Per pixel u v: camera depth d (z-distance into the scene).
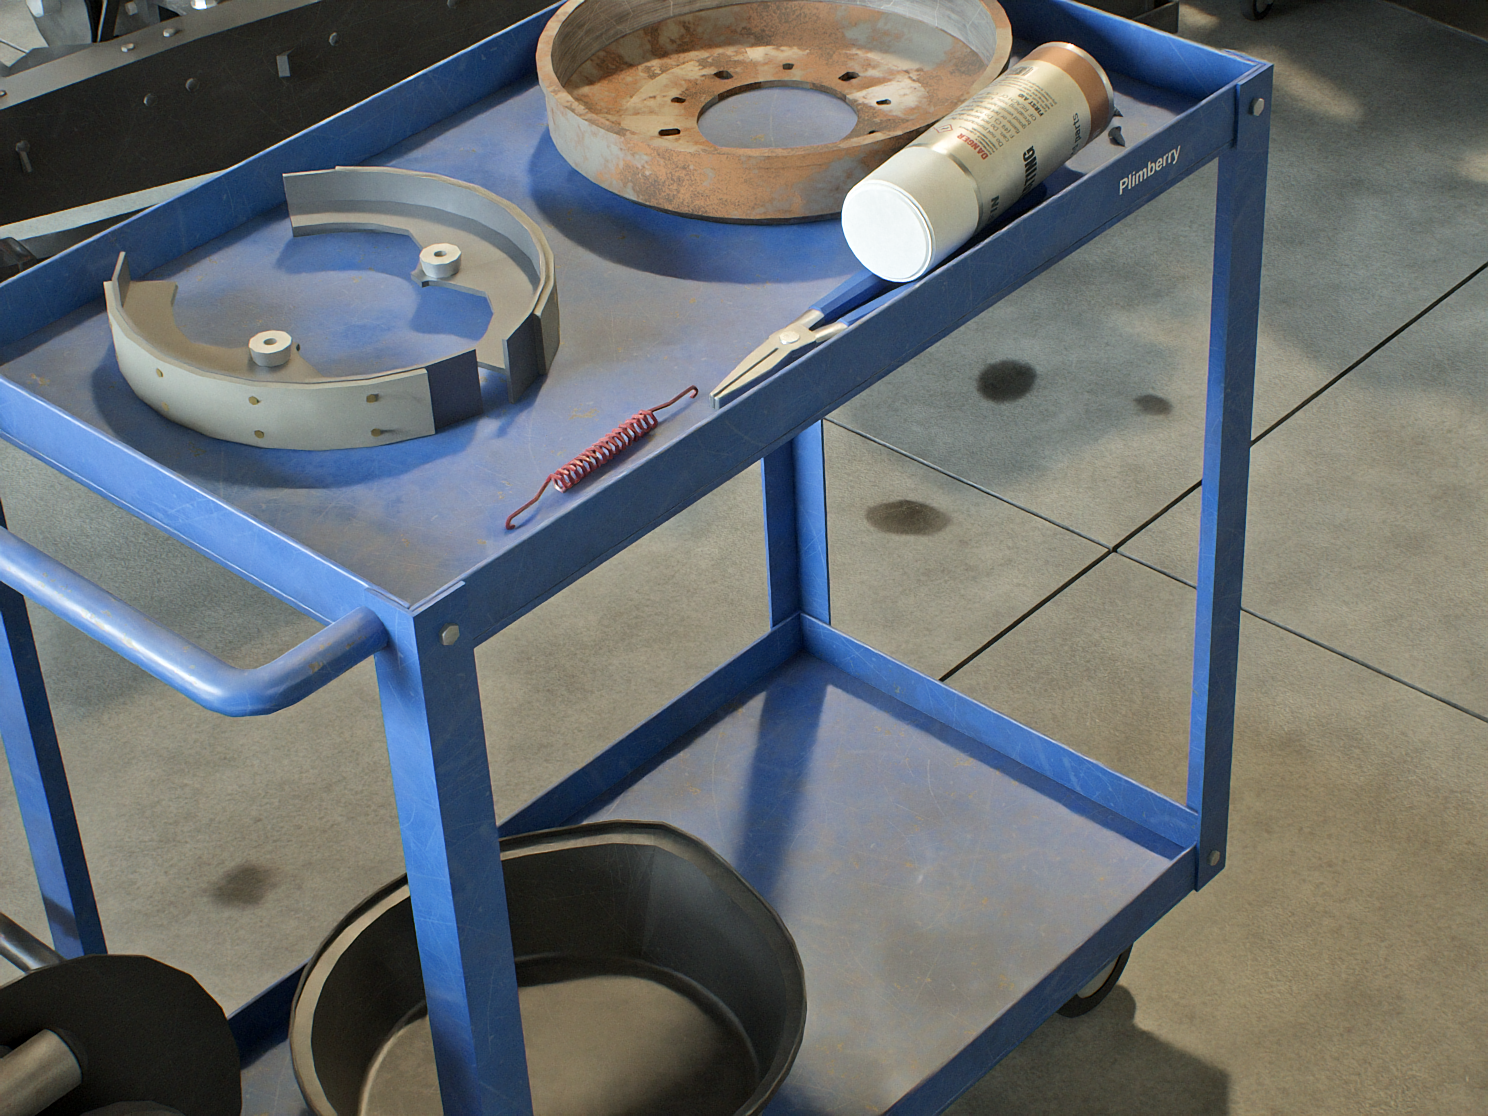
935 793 2.369
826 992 2.199
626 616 2.796
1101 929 2.185
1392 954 2.396
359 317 1.780
